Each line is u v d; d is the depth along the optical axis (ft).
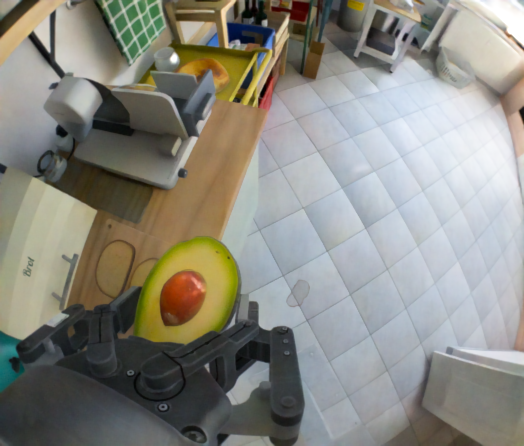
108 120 1.732
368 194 4.841
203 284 0.482
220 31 2.594
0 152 1.139
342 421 3.527
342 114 5.409
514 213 4.793
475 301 4.143
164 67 2.533
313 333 4.086
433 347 3.905
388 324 4.101
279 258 4.470
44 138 1.584
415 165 5.075
